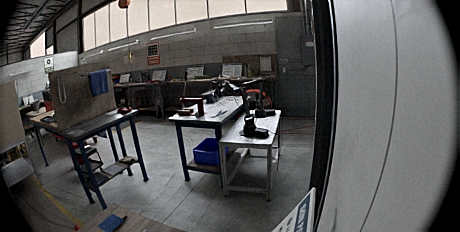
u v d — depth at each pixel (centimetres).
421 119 7.2
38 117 244.6
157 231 59.0
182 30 455.1
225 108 246.7
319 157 136.8
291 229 30.5
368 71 17.5
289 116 455.5
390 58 11.4
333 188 35.7
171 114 548.3
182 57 510.7
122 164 227.7
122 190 223.2
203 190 225.6
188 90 529.0
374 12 13.2
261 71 447.8
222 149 196.7
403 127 9.5
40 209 157.0
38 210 154.0
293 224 31.3
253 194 212.0
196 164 241.3
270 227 161.5
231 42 457.6
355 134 23.1
